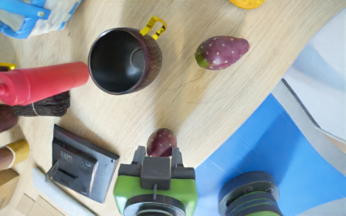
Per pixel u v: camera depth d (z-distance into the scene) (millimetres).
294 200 387
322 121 853
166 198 152
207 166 399
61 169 356
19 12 175
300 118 1095
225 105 291
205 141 316
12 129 438
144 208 147
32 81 179
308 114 1020
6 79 157
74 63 285
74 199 467
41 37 321
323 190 361
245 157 376
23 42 334
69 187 372
